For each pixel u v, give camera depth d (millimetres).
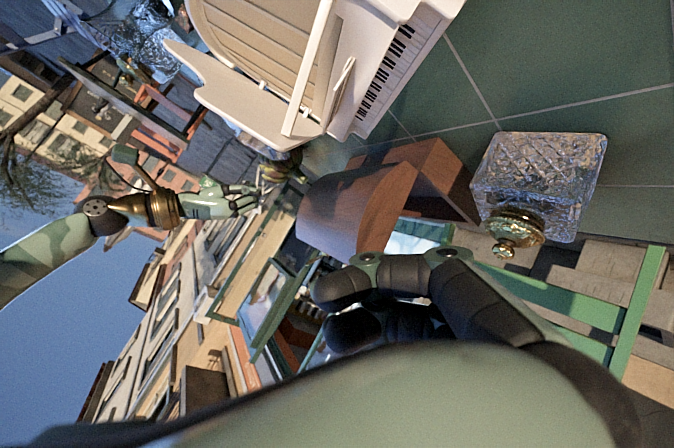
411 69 133
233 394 3924
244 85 170
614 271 1407
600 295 1341
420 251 2847
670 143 165
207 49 367
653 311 1188
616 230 264
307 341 6363
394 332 76
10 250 282
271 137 105
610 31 132
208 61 169
